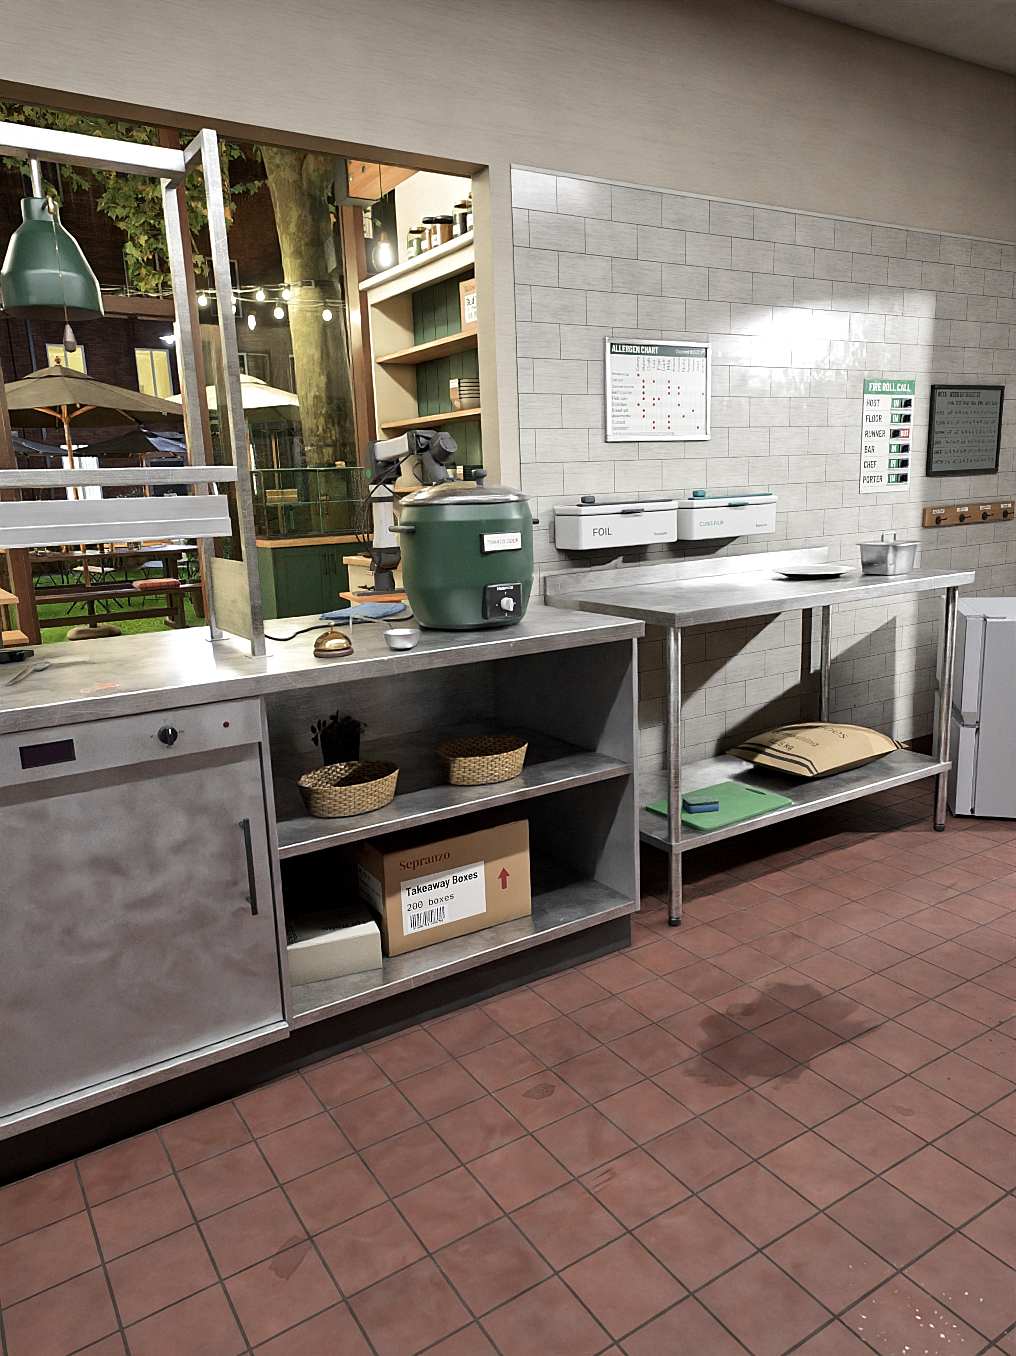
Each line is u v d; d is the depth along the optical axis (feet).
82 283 6.084
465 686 9.681
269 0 7.556
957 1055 6.847
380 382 16.002
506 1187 5.723
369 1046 7.193
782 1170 5.786
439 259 13.672
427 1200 5.646
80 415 30.085
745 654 11.489
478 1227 5.431
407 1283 5.081
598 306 9.604
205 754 6.095
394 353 15.327
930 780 12.770
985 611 11.372
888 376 12.095
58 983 5.832
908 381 12.298
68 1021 5.899
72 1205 5.746
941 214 12.165
